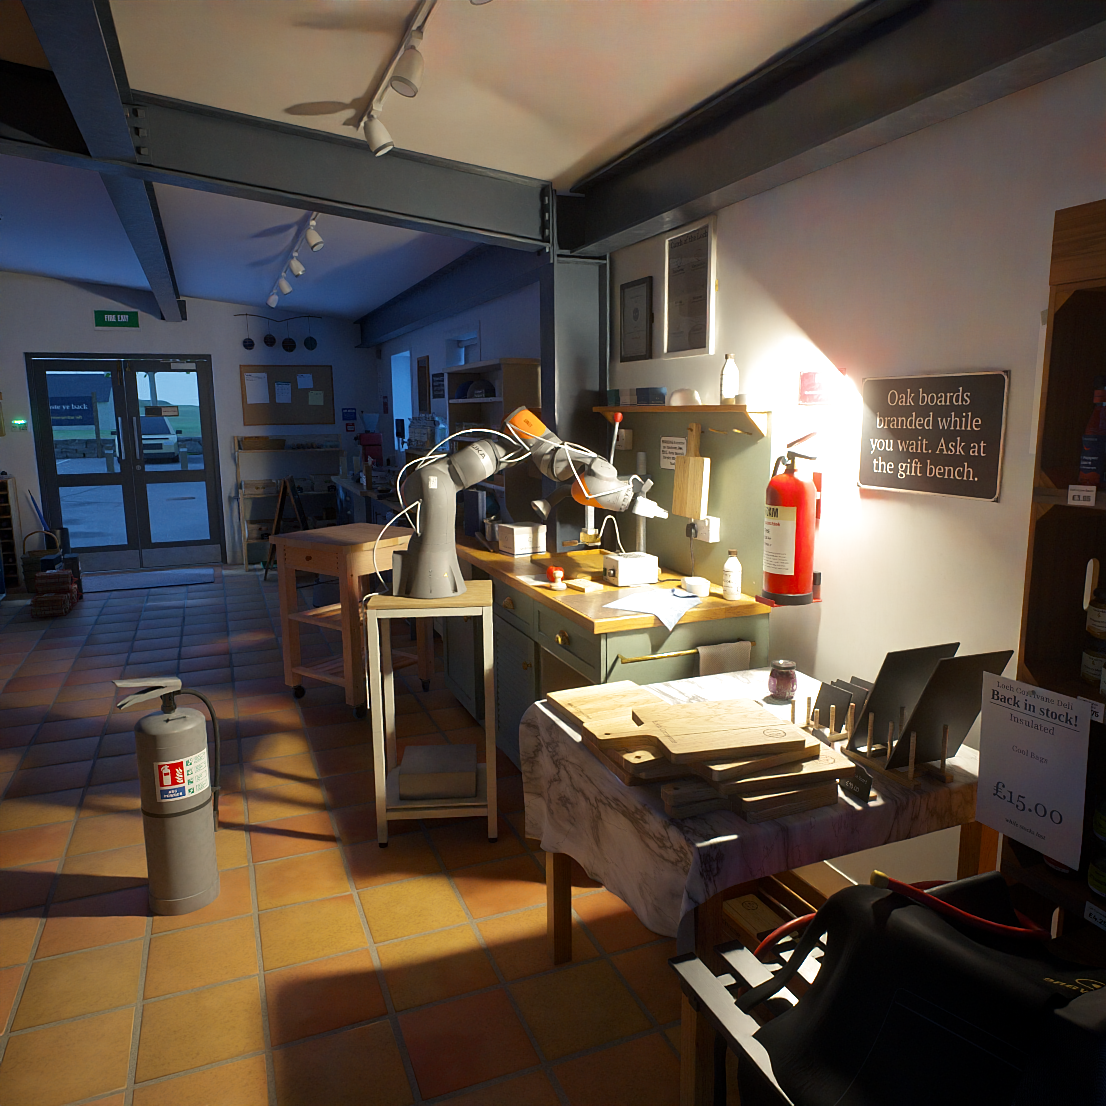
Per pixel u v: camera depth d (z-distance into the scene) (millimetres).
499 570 3353
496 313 5126
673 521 3280
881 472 2265
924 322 2101
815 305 2468
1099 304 1416
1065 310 1403
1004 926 1283
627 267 3526
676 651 2668
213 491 8483
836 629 2487
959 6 1768
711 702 1911
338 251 5277
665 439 3287
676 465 3112
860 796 1691
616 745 1718
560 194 3644
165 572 8121
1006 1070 1033
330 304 7658
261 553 8656
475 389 5032
